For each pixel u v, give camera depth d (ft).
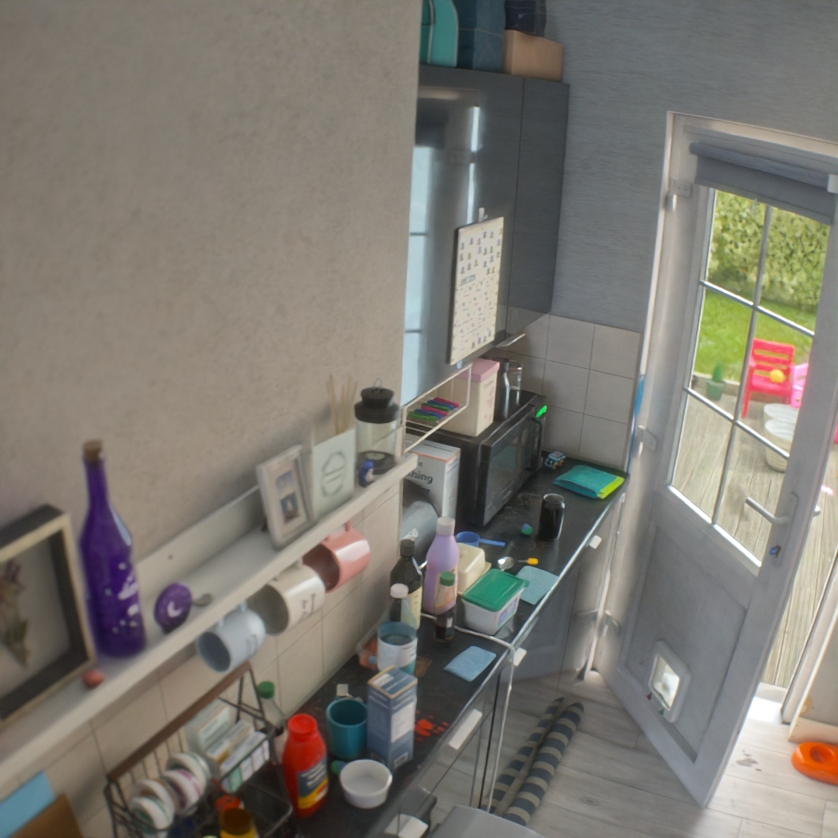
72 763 3.380
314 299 4.537
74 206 2.868
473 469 7.475
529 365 9.099
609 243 8.252
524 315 7.984
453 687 5.601
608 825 7.792
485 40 6.092
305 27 3.824
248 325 4.060
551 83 7.333
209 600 3.746
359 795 4.426
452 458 7.264
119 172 3.032
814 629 8.855
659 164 7.726
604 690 9.921
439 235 5.958
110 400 3.305
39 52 2.478
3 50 2.333
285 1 3.623
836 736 8.522
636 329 8.410
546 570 7.066
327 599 5.390
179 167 3.337
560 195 8.213
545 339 8.911
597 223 8.242
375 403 4.969
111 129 2.923
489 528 7.693
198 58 3.234
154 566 3.729
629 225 8.088
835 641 8.270
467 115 5.916
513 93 6.587
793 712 9.127
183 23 3.082
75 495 3.219
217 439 4.037
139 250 3.256
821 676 8.471
